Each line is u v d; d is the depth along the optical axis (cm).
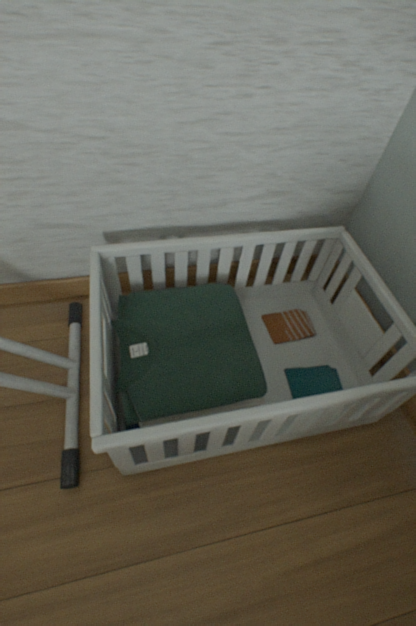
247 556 50.0
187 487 54.9
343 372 70.5
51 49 42.7
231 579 48.1
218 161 59.8
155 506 52.9
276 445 60.4
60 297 76.0
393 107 59.0
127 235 68.1
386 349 59.8
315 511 54.4
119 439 39.5
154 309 62.5
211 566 48.9
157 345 58.2
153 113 51.2
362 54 51.1
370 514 54.8
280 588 48.0
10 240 63.0
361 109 58.0
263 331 75.3
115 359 66.3
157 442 44.7
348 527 53.4
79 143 52.3
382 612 47.3
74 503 52.2
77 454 54.6
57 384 63.9
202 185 62.8
